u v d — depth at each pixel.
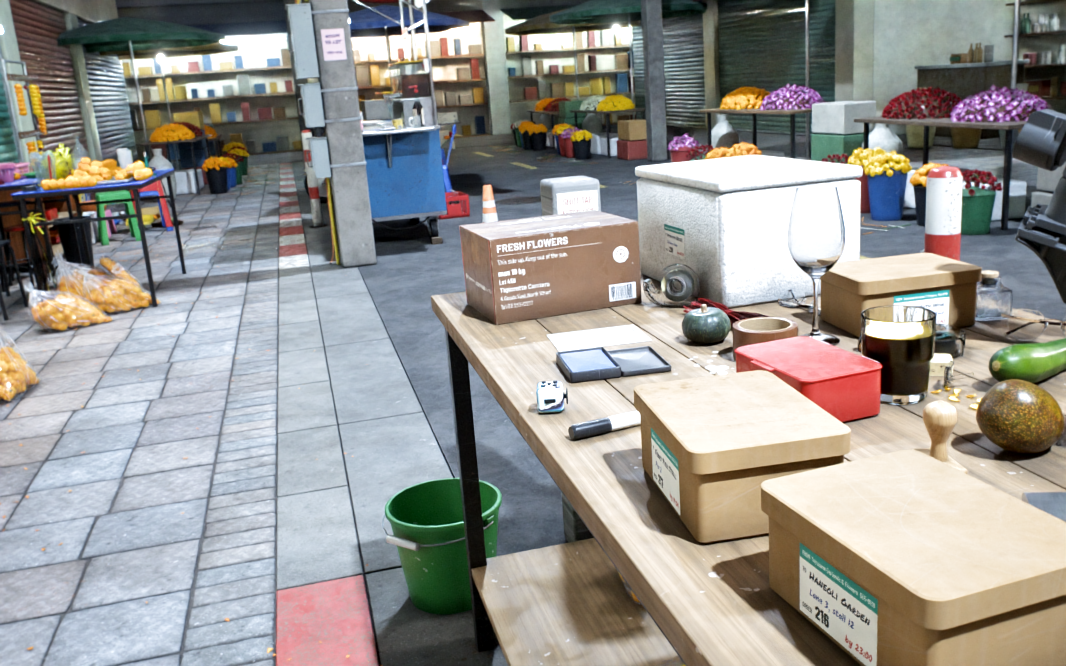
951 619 0.578
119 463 3.367
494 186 11.471
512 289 1.666
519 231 1.701
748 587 0.775
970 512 0.678
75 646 2.230
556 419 1.187
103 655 2.185
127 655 2.179
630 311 1.700
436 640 2.146
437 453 3.241
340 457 3.265
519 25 16.765
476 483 2.002
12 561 2.680
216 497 3.017
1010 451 1.000
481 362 1.455
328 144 6.585
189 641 2.218
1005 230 6.468
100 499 3.067
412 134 7.349
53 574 2.586
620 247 1.720
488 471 3.062
